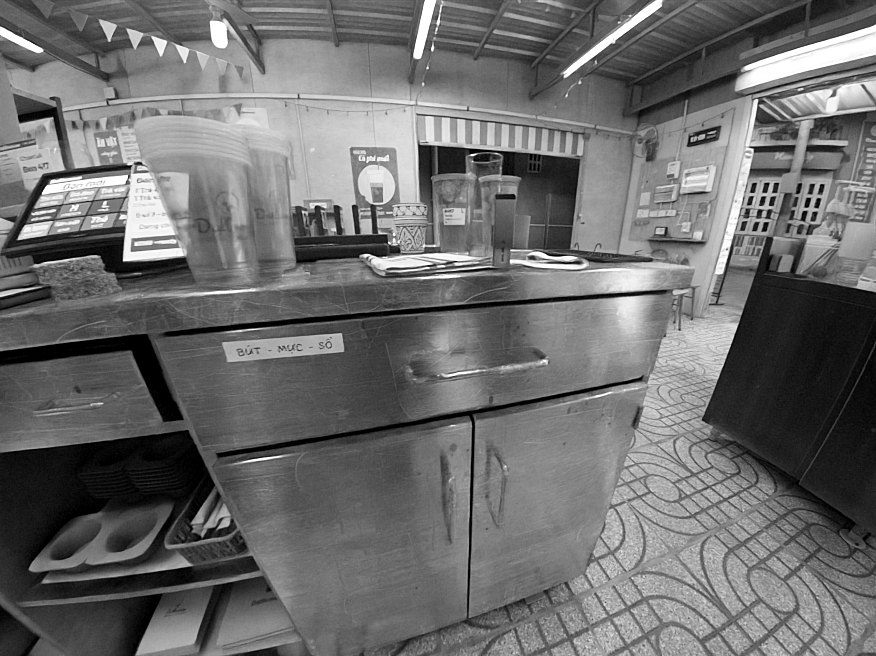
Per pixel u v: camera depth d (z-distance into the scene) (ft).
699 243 9.952
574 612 2.210
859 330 2.330
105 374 0.788
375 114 9.156
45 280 0.699
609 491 1.782
